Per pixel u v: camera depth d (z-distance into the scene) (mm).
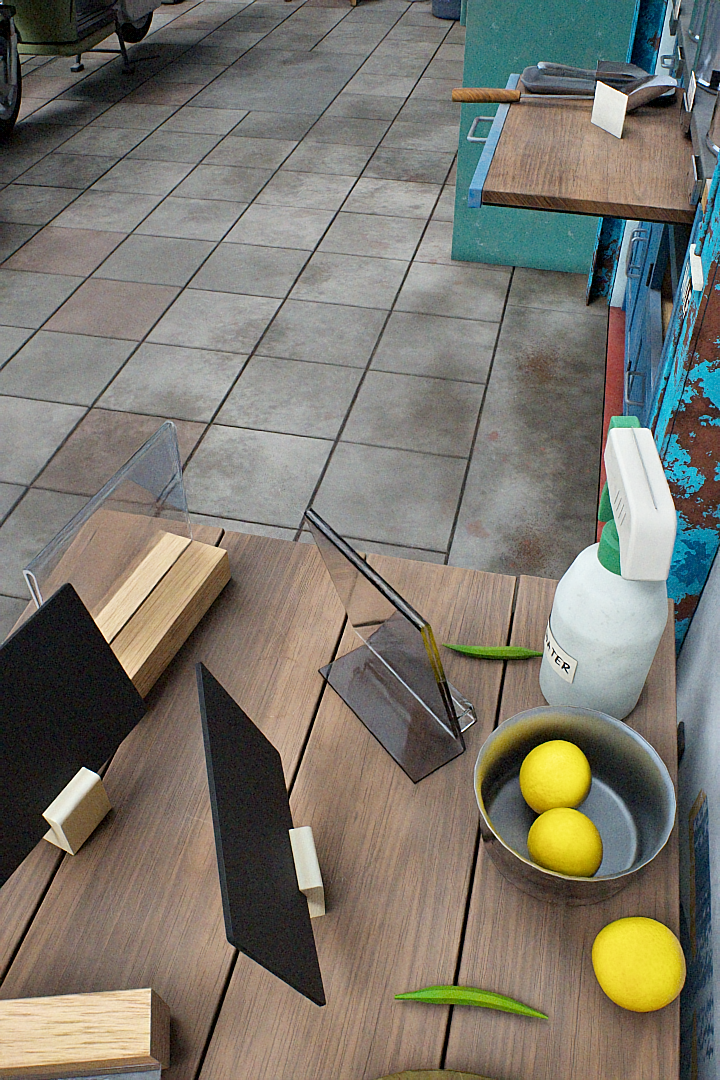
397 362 2259
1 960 471
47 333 2371
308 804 540
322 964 471
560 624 541
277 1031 446
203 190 3060
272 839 458
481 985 462
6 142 3433
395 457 1977
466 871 509
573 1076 430
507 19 2197
